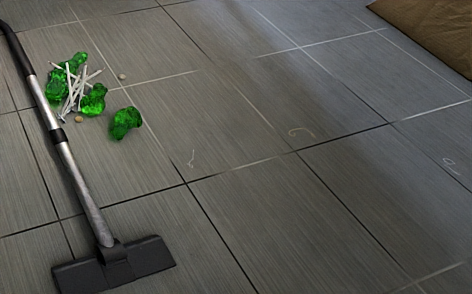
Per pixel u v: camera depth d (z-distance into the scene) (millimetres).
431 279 479
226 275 477
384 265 489
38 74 707
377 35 803
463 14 702
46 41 769
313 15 845
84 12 837
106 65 726
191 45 770
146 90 685
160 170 576
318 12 853
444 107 671
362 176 576
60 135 554
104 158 588
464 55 714
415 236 515
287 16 841
